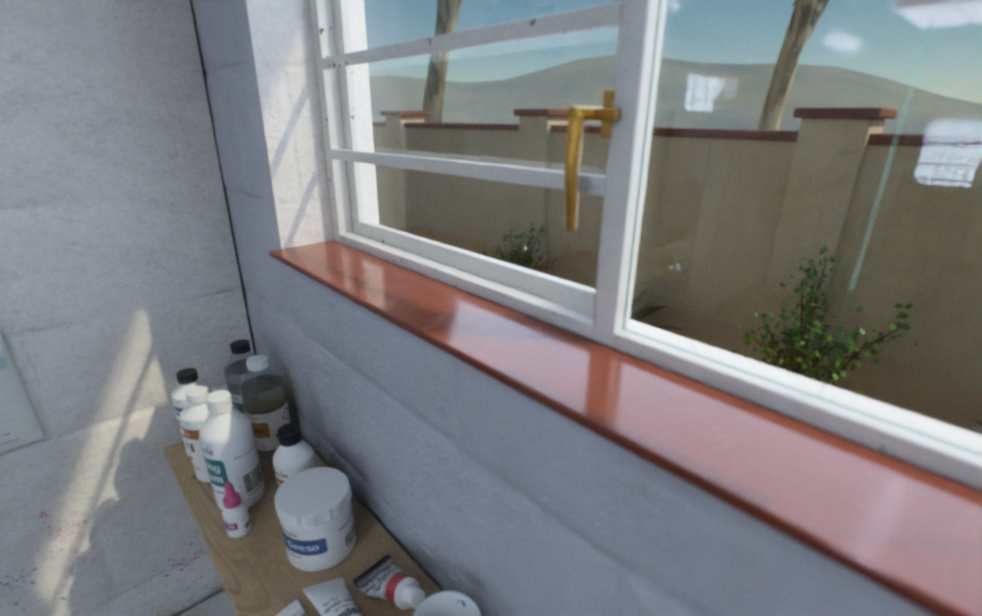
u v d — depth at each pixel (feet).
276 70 2.312
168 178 2.782
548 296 1.757
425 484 1.953
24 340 2.551
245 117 2.449
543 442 1.338
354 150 2.538
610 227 1.385
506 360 1.397
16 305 2.482
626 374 1.323
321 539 2.059
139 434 3.045
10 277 2.438
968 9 0.765
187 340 3.095
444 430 1.737
